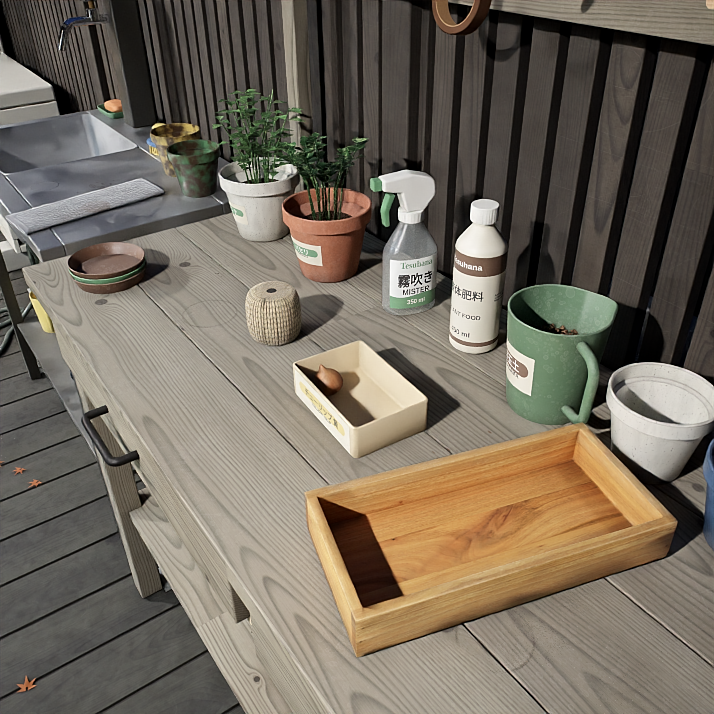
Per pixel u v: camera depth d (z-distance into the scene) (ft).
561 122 2.999
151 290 3.682
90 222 4.596
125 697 4.687
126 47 5.977
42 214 4.635
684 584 2.112
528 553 2.172
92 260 3.833
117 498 4.742
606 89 2.772
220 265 3.924
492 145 3.375
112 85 7.774
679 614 2.027
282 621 2.028
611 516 2.293
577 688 1.848
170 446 2.664
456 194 3.707
